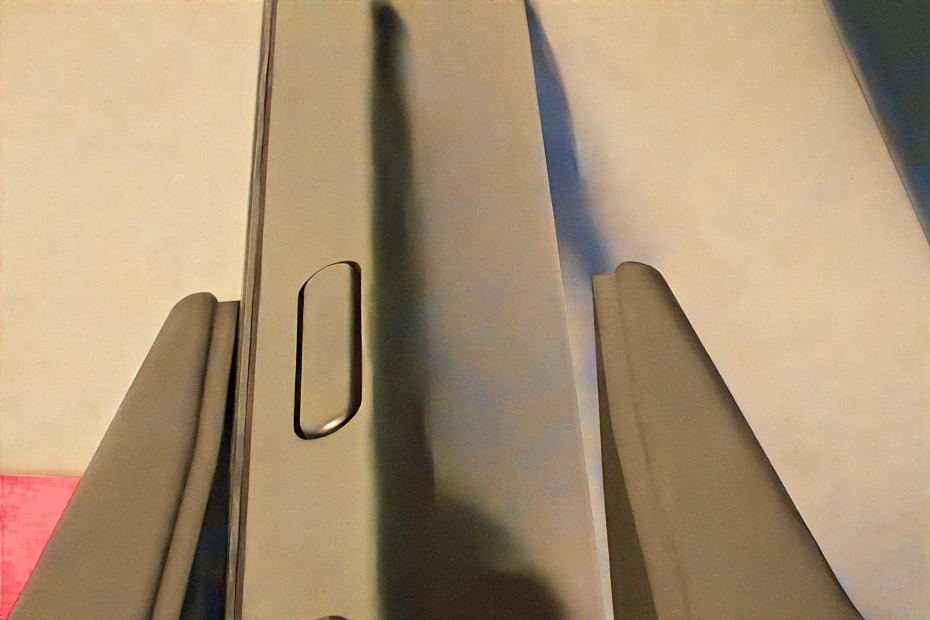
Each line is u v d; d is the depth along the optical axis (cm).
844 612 8.4
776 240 19.1
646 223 19.0
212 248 19.0
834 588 8.6
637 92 18.4
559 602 10.7
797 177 18.8
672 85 18.4
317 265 10.6
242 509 9.3
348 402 9.6
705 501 9.1
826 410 20.1
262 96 12.2
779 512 9.0
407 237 10.8
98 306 19.2
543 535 10.9
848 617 8.4
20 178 18.6
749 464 9.3
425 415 9.8
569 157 18.7
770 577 8.6
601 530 20.6
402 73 12.1
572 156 18.7
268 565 9.0
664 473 9.3
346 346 9.9
